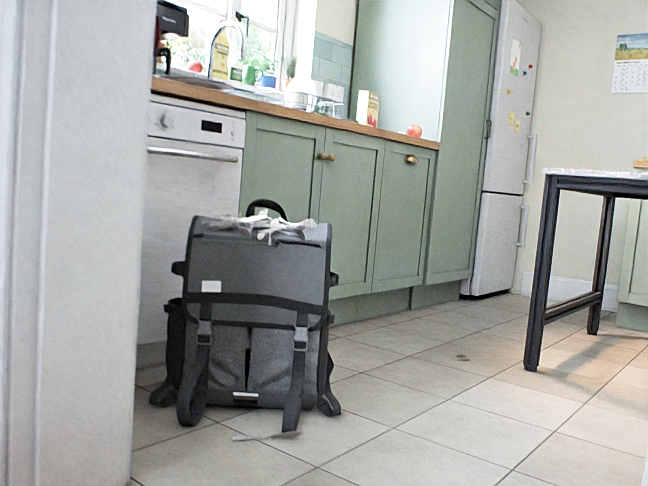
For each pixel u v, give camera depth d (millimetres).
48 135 990
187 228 1914
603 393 2076
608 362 2504
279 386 1667
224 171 2007
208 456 1369
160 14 2090
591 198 3839
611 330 3174
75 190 1037
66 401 1072
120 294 1136
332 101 2725
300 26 3241
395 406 1793
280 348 1655
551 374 2261
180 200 1877
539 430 1691
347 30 3414
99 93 1049
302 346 1641
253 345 1643
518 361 2409
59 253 1028
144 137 1144
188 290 1614
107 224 1095
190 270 1609
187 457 1354
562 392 2053
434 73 3157
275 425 1578
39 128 985
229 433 1503
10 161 960
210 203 1977
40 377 1028
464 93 3322
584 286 3863
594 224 3832
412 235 3096
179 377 1665
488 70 3536
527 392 2024
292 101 2608
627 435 1700
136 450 1369
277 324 1633
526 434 1655
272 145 2192
